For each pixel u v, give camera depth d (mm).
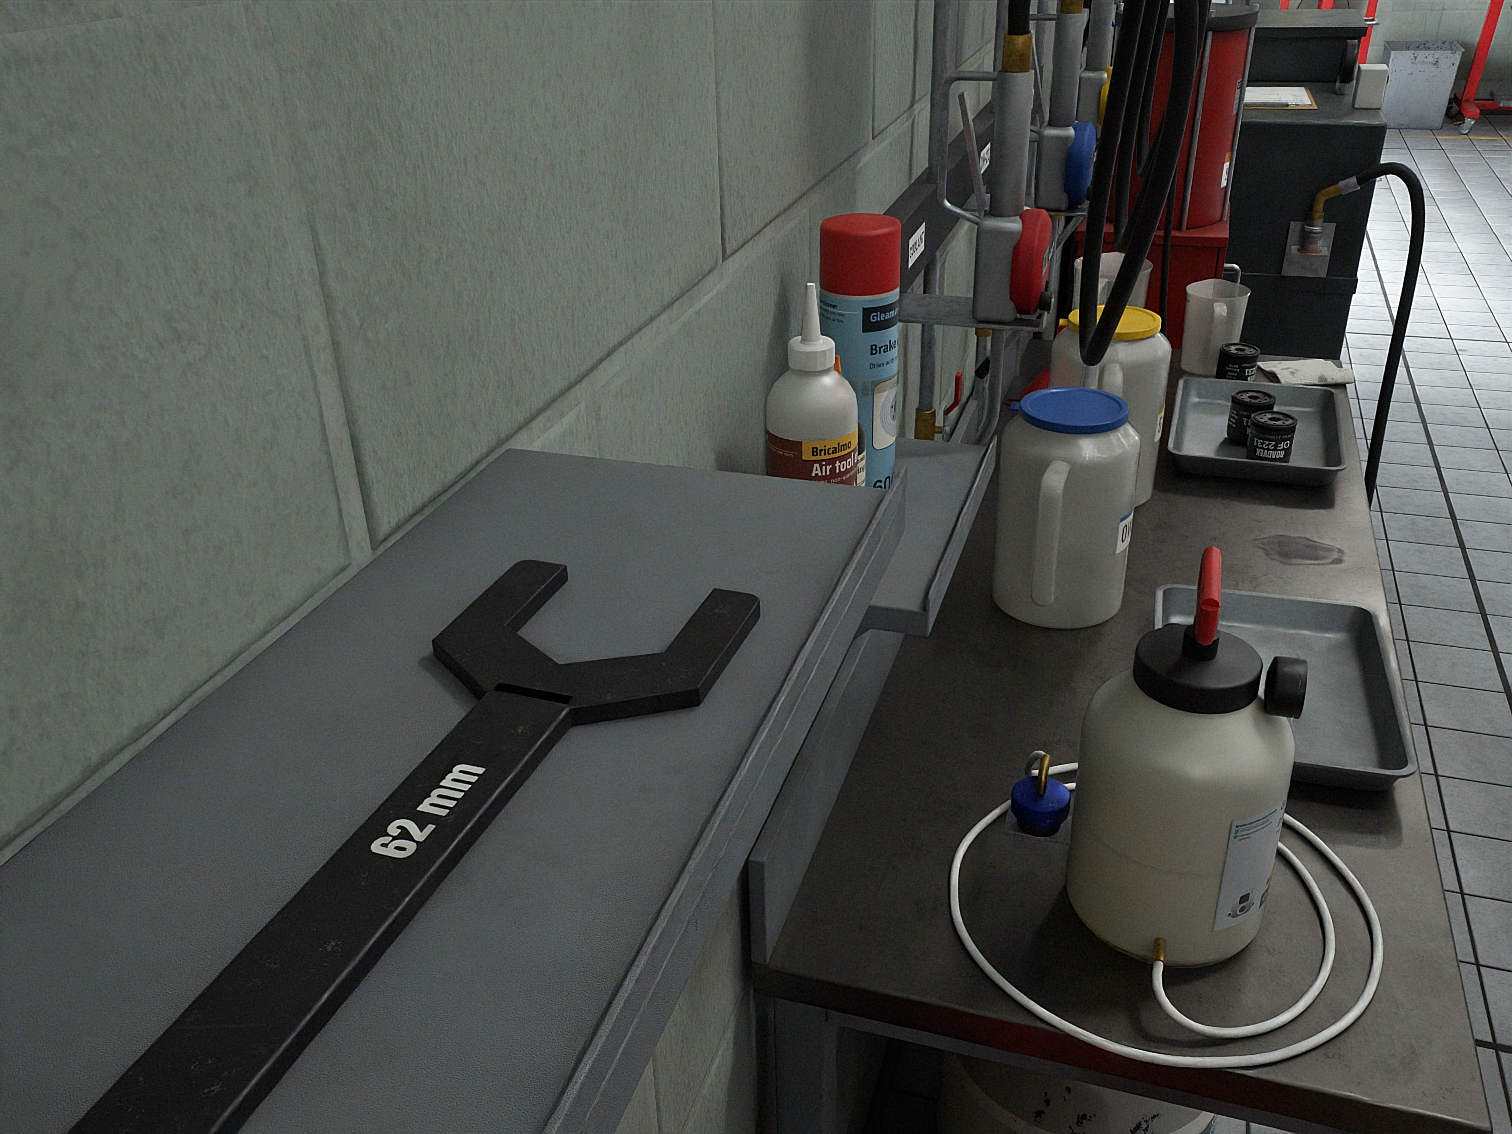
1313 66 3537
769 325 1048
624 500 593
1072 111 1599
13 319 369
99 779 423
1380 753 1441
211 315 443
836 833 1352
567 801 404
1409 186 3018
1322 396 2294
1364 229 3169
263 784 416
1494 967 2442
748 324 996
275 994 328
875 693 1539
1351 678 1575
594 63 692
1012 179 1214
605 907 363
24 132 366
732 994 1192
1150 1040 1111
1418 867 1289
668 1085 1040
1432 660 3337
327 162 490
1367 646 1602
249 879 378
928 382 1604
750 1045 1290
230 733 441
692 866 359
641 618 500
